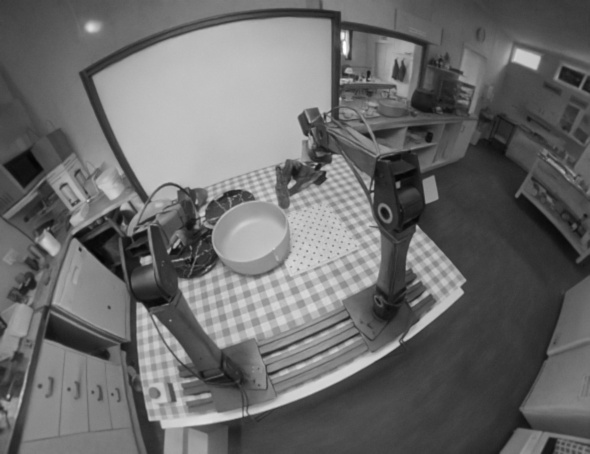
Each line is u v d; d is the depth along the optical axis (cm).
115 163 119.0
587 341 44.4
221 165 106.2
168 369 45.5
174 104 70.7
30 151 45.1
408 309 51.3
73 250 79.9
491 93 280.5
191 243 60.7
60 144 65.4
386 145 200.4
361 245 79.5
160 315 26.8
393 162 32.4
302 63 83.8
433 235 186.3
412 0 115.3
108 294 108.5
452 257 167.2
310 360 51.6
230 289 67.4
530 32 115.3
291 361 48.2
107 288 109.9
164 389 37.1
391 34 143.2
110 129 57.7
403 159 33.0
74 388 37.0
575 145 170.4
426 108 189.2
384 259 40.8
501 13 114.2
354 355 48.9
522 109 265.6
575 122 143.5
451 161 285.8
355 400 97.8
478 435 60.1
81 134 81.9
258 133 103.3
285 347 54.3
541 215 203.1
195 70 64.6
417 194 32.3
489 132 387.3
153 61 50.8
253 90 84.8
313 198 99.3
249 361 47.3
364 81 447.8
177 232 57.5
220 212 93.7
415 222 36.0
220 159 103.4
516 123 287.2
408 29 127.3
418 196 32.2
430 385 97.5
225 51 64.6
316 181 106.5
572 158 187.4
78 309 68.3
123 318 115.8
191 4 68.7
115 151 65.0
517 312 118.3
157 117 70.2
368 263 73.8
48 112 50.1
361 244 79.8
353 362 50.9
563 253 149.2
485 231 186.7
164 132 77.1
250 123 97.0
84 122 78.5
